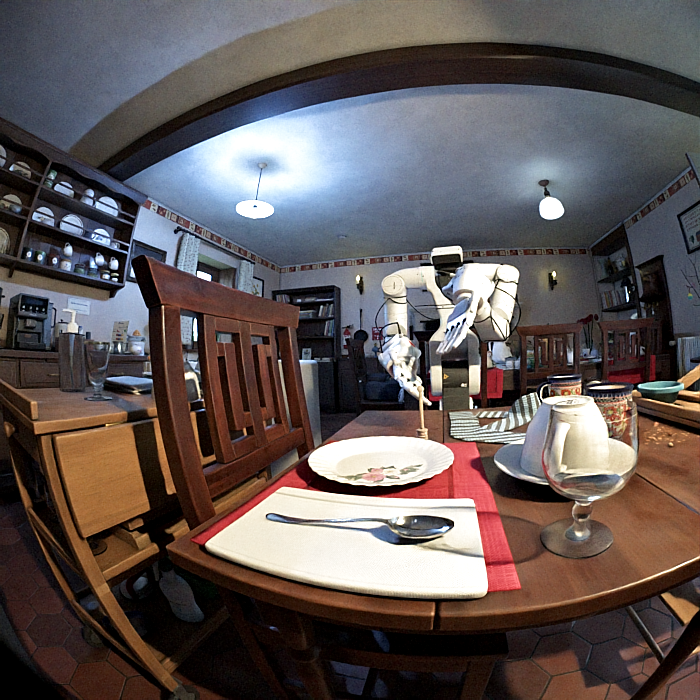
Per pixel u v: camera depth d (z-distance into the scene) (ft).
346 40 3.371
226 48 3.066
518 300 13.858
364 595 0.445
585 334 12.335
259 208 6.838
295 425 2.229
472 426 1.867
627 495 0.675
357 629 0.873
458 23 2.983
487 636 0.757
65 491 0.661
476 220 11.100
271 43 3.201
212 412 1.331
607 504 0.665
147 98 3.565
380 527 0.711
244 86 4.082
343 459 1.333
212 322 1.465
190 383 1.787
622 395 1.209
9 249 2.760
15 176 2.433
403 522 0.704
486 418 2.146
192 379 1.818
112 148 4.552
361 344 9.631
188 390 1.750
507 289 3.626
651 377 5.586
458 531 0.663
